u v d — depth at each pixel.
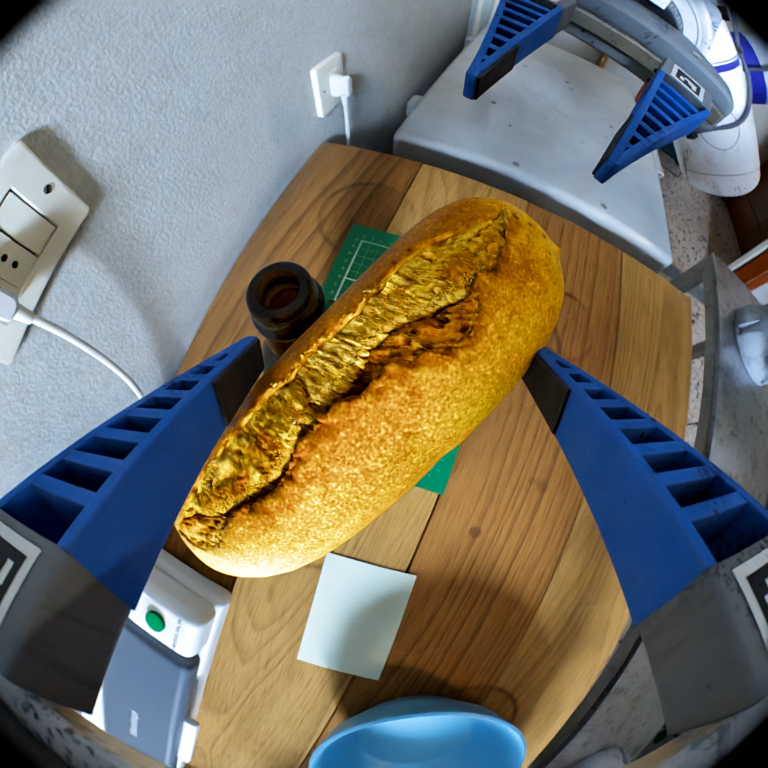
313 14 0.192
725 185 0.143
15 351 0.114
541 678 0.235
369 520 0.092
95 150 0.116
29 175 0.078
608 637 0.241
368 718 0.182
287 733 0.219
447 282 0.077
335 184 0.345
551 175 0.393
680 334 0.312
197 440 0.064
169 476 0.053
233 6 0.118
